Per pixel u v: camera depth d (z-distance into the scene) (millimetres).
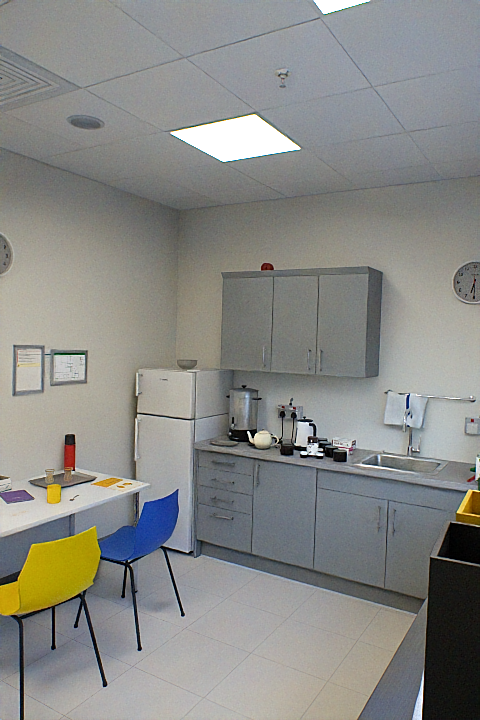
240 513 4015
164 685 2671
